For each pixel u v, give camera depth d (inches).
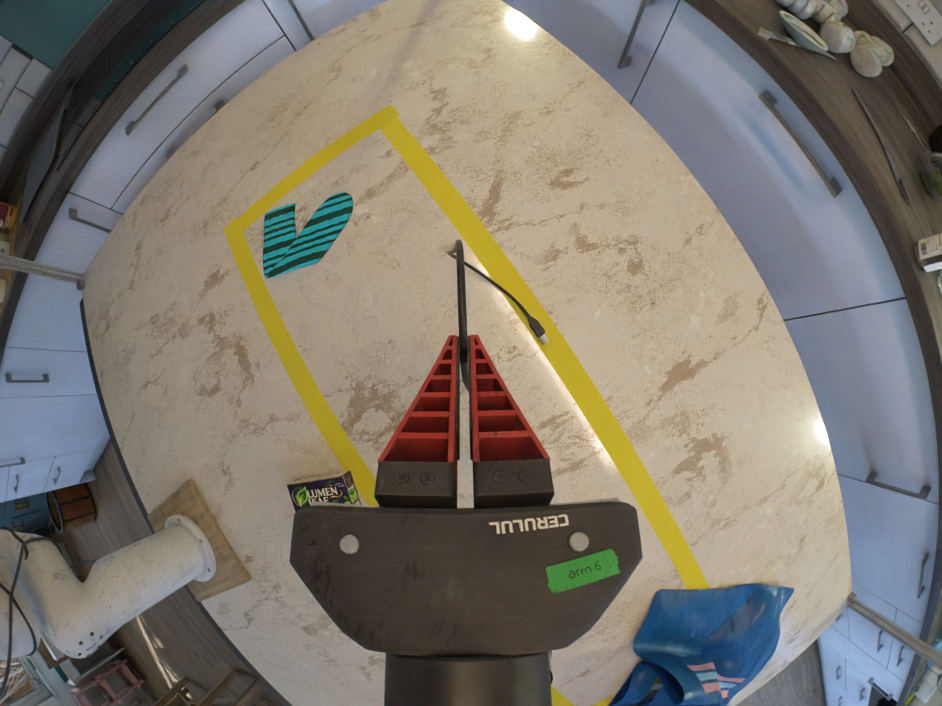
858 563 19.86
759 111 13.81
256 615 15.79
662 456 14.80
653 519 14.63
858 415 17.45
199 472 16.48
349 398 15.99
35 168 13.38
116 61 13.28
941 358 7.78
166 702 34.65
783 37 9.15
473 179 16.13
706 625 13.24
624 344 15.22
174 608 47.46
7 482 21.82
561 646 2.61
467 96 16.45
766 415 14.41
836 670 23.24
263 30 17.76
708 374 14.83
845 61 8.98
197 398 16.69
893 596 12.75
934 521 8.64
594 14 18.51
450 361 5.95
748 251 22.93
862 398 16.53
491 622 2.71
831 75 9.10
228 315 16.76
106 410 17.60
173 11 12.89
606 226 15.55
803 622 12.88
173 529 14.70
